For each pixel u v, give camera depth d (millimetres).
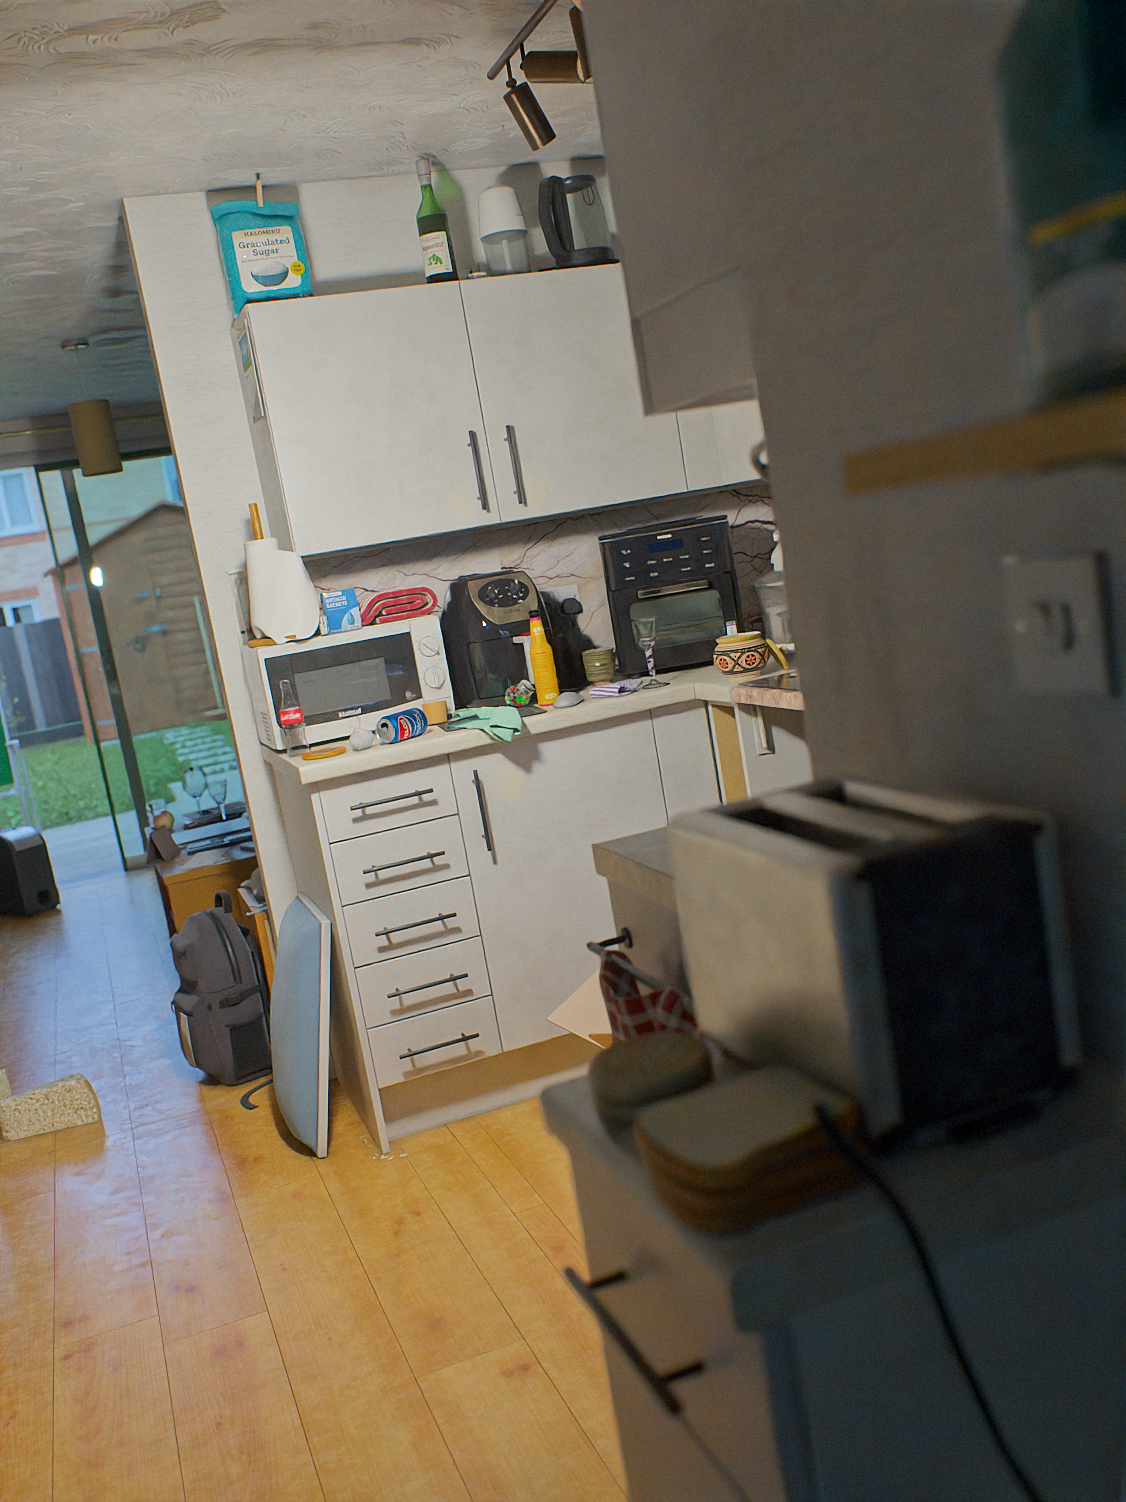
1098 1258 843
